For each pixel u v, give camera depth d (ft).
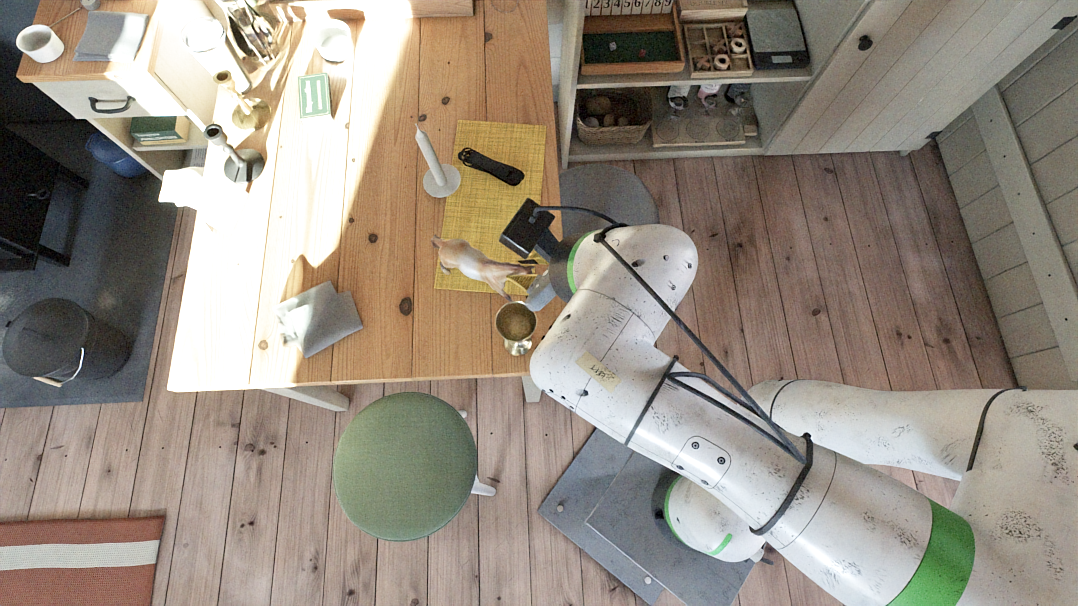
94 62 4.382
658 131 6.316
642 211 4.596
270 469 5.449
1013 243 5.726
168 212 6.338
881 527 1.476
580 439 5.564
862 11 4.507
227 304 3.422
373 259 3.527
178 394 5.682
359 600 5.078
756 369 5.810
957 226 6.372
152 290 6.027
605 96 6.509
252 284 3.466
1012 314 5.775
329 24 4.002
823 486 1.549
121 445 5.513
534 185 3.703
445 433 3.997
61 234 6.238
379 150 3.792
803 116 5.710
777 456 1.613
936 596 1.414
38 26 4.332
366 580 5.133
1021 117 5.574
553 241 2.397
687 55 5.267
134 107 4.785
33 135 6.663
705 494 2.707
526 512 5.335
